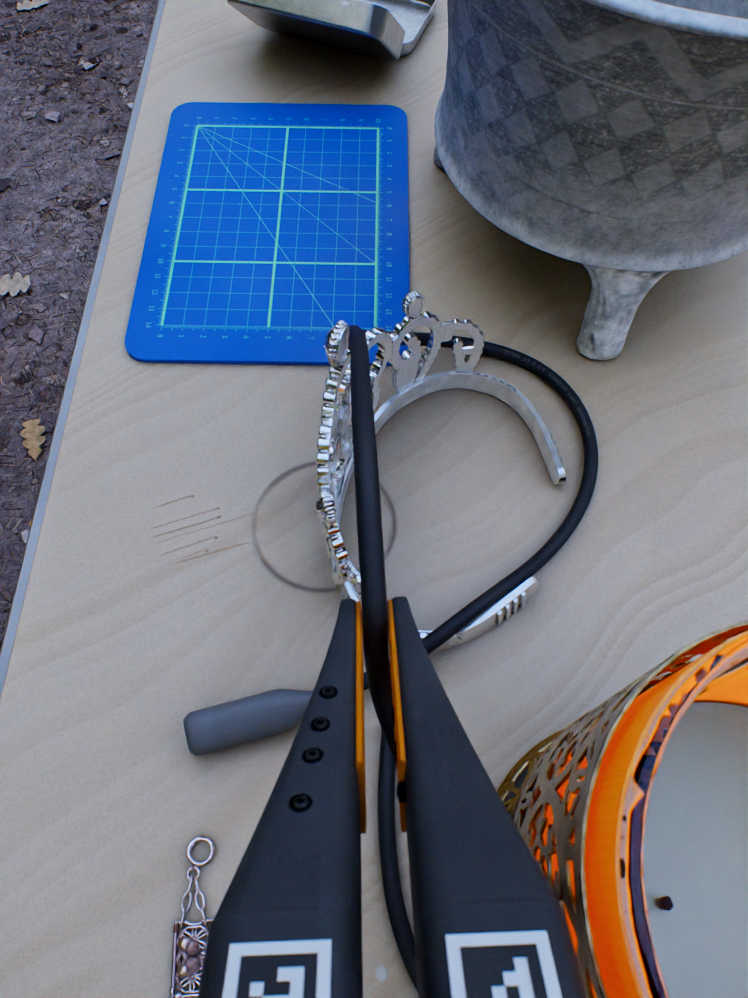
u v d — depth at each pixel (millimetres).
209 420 323
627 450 317
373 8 377
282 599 286
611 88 226
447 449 317
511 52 240
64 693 269
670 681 141
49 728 264
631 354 340
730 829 183
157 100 419
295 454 315
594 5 201
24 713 266
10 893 240
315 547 296
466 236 373
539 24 220
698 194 261
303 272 358
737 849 181
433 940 96
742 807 185
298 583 289
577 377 334
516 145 272
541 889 101
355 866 108
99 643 278
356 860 110
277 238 368
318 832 110
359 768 126
